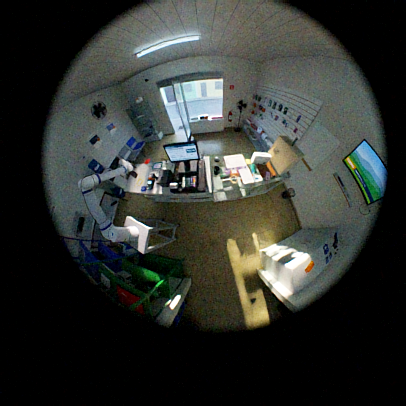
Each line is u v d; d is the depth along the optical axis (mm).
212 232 1236
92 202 254
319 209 683
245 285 478
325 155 661
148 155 2634
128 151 2141
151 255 753
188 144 723
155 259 718
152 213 1407
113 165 1472
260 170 1021
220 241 1120
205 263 842
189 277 612
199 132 3247
